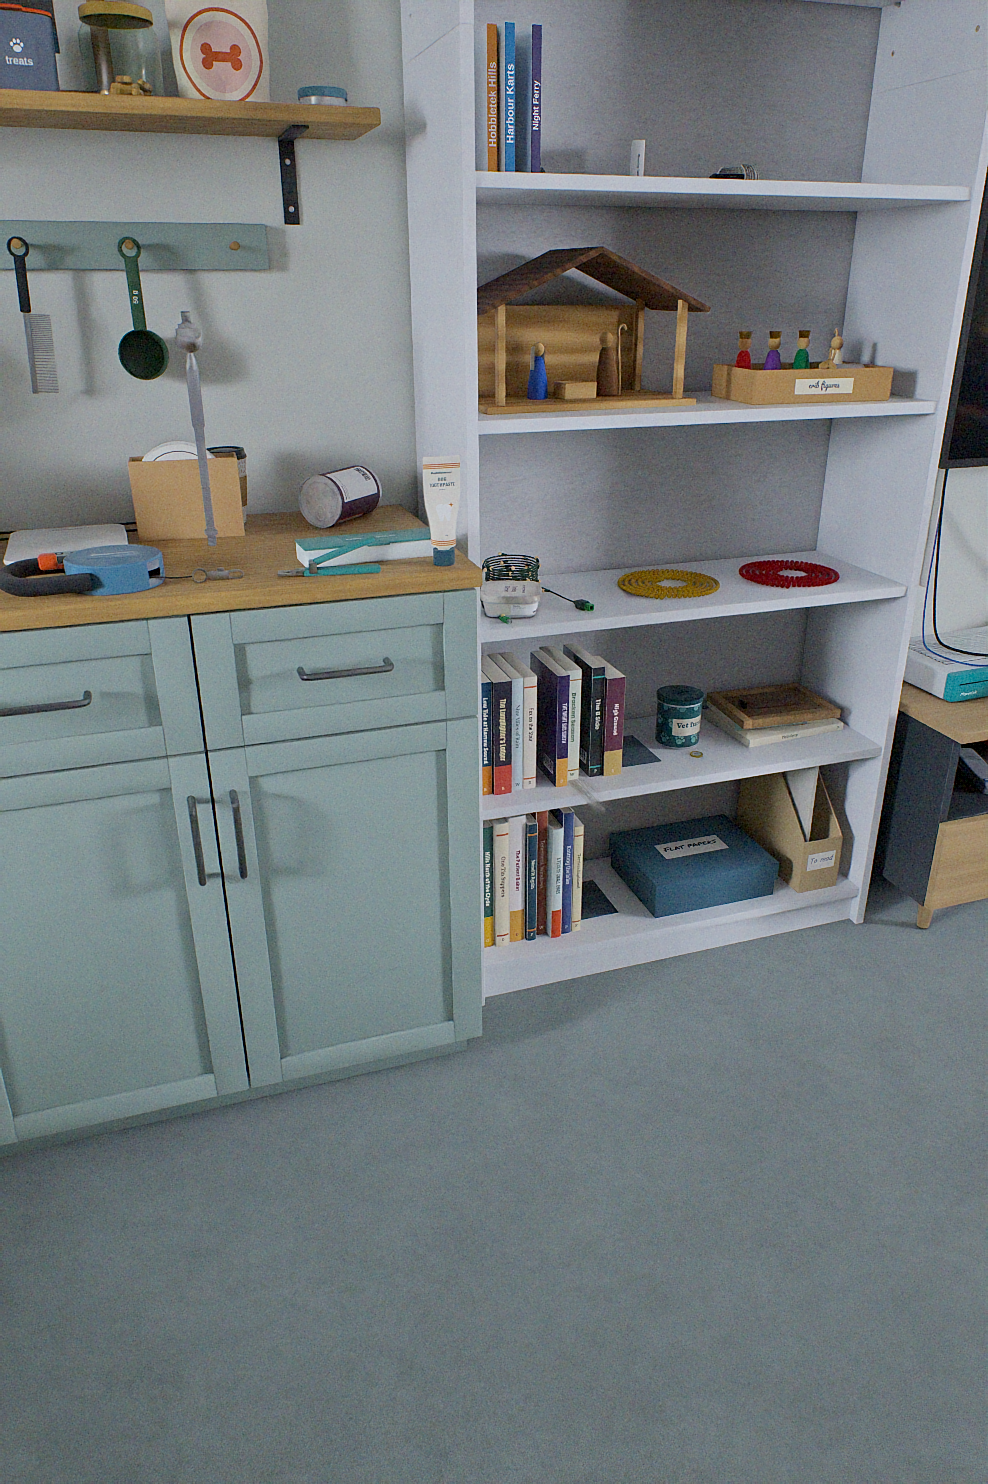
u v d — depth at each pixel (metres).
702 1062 1.669
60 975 1.352
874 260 1.730
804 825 1.956
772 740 1.889
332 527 1.536
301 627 1.271
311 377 1.593
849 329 1.813
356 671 1.280
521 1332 1.241
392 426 1.661
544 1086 1.620
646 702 1.996
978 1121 1.551
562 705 1.671
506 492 1.742
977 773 1.980
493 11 1.463
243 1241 1.359
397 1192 1.432
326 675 1.269
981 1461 1.104
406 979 1.536
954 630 2.209
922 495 1.696
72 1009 1.377
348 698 1.335
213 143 1.434
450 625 1.334
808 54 1.627
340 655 1.309
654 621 1.621
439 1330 1.243
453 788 1.429
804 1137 1.523
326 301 1.559
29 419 1.491
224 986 1.431
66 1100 1.427
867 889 2.002
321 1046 1.533
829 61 1.642
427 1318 1.257
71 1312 1.265
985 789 1.940
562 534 1.804
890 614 1.810
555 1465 1.101
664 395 1.623
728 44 1.583
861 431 1.818
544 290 1.635
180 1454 1.112
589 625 1.586
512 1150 1.501
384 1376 1.191
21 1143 1.491
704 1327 1.246
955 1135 1.526
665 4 1.533
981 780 1.953
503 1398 1.167
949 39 1.518
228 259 1.479
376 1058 1.566
